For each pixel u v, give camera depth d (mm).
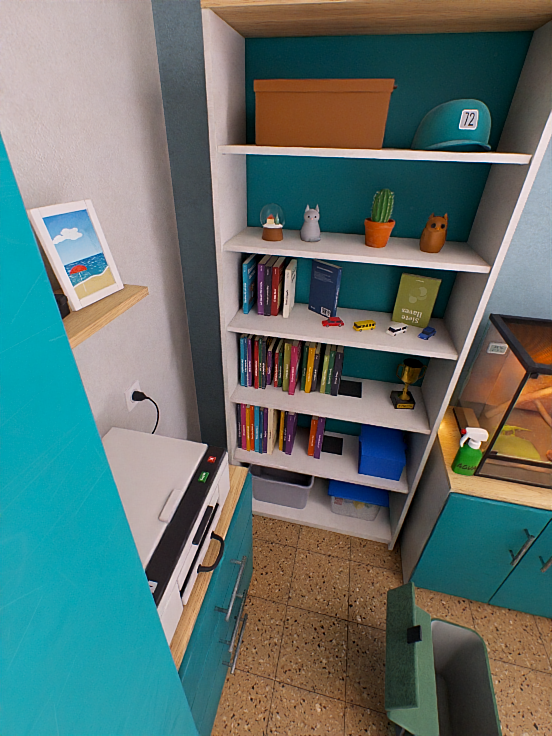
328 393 1440
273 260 1273
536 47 868
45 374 115
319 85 852
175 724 310
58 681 143
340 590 1524
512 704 1226
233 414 1500
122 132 1008
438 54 955
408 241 1170
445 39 937
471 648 1123
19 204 98
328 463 1576
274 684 1257
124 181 1046
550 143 1016
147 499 841
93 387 1039
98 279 801
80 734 164
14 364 103
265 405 1390
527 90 884
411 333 1221
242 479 1126
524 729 1175
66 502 133
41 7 717
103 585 166
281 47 1020
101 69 897
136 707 222
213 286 1496
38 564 123
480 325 1333
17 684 122
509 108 981
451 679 1229
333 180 1169
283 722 1176
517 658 1336
